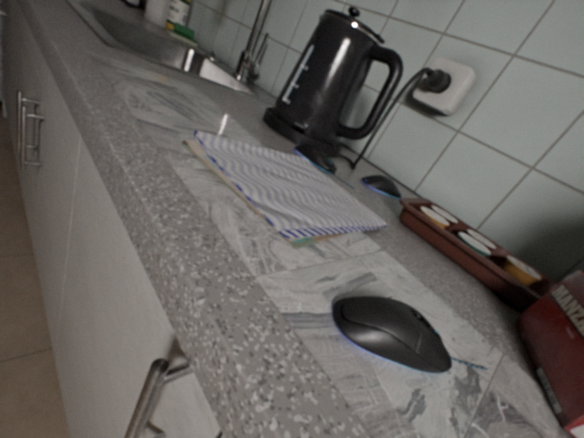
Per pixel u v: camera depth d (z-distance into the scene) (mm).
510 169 553
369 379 160
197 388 242
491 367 222
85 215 479
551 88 509
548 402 217
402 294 255
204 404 235
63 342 669
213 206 236
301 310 181
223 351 140
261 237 230
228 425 140
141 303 322
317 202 322
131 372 354
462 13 596
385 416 145
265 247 221
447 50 618
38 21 480
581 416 191
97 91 332
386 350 171
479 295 334
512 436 172
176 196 226
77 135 494
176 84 523
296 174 371
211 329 147
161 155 271
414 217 411
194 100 487
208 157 302
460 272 369
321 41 509
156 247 190
